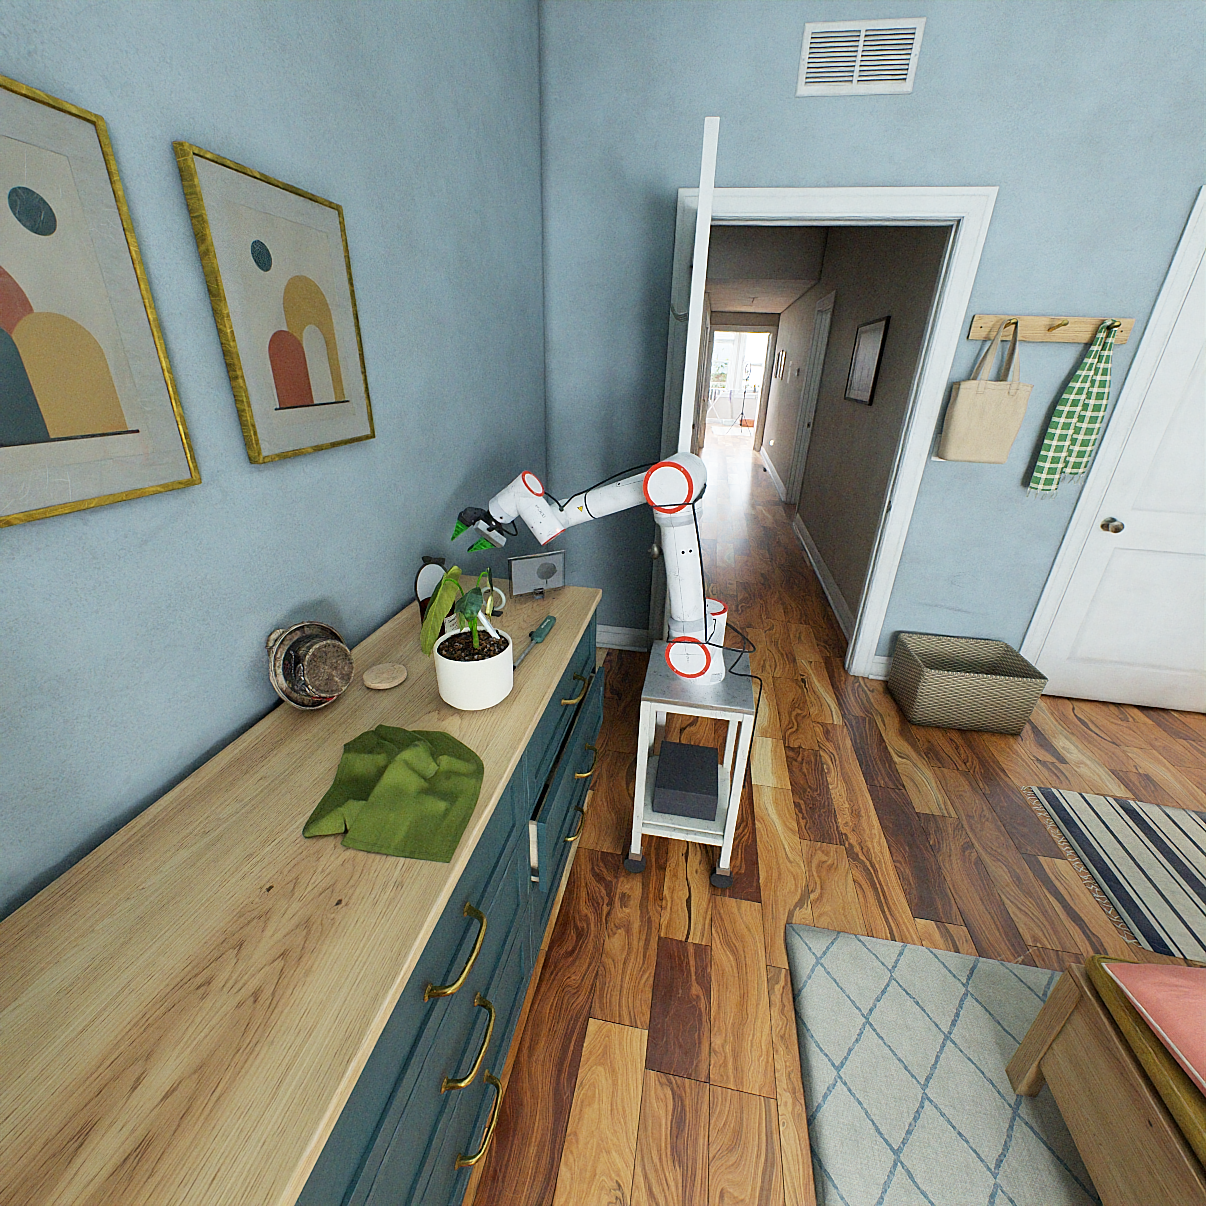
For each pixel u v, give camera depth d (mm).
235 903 674
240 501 951
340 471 1202
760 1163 1104
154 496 801
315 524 1141
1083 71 1853
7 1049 528
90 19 664
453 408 1692
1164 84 1833
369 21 1145
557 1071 1234
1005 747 2370
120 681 781
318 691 971
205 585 900
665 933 1541
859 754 2291
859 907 1639
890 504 2521
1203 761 2333
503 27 1760
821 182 2094
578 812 1713
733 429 13637
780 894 1669
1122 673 2646
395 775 846
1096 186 1963
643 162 2166
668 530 1250
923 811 2007
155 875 705
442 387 1610
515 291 2090
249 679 1011
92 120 658
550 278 2389
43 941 623
